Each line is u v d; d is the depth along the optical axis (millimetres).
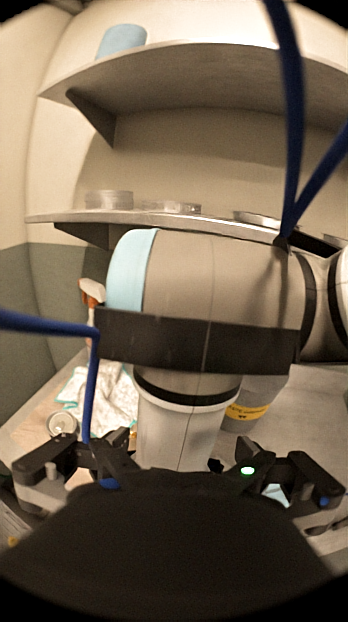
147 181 448
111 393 480
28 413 372
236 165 367
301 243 110
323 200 325
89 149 450
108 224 524
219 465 170
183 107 333
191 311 88
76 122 417
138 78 208
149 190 457
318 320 83
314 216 350
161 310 89
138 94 271
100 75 182
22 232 641
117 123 394
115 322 87
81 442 97
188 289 87
